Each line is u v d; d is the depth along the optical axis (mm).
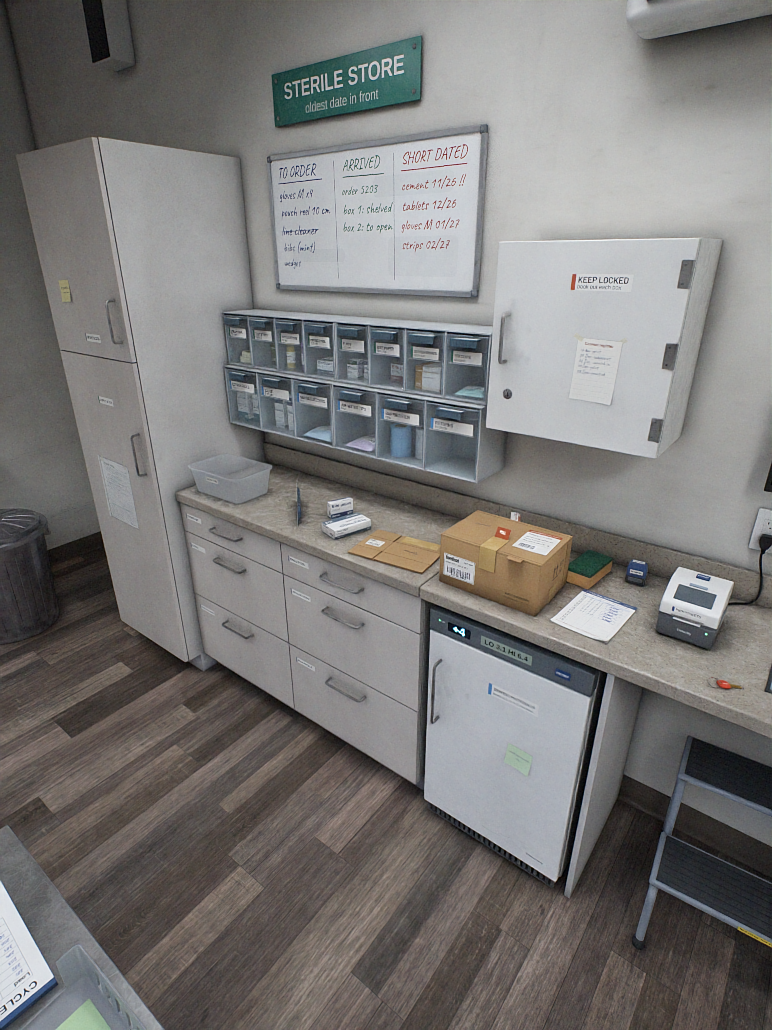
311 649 2126
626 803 2049
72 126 2782
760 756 1714
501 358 1509
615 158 1446
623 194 1460
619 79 1387
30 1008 741
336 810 2029
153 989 1536
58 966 735
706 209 1366
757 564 1549
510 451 1896
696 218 1383
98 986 747
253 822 1987
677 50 1304
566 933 1658
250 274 2367
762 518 1497
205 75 2171
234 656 2507
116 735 2351
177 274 2116
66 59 2645
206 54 2136
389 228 1891
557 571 1574
